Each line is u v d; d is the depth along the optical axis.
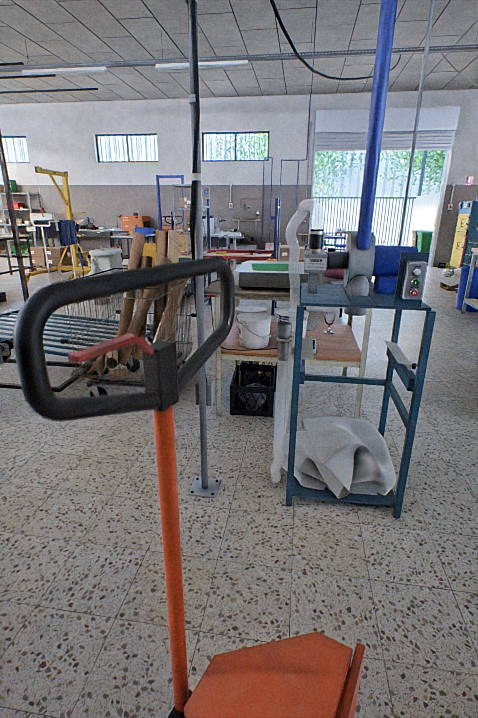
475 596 1.484
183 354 3.183
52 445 2.415
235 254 5.392
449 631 1.359
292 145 10.264
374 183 1.610
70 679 1.210
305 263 1.698
